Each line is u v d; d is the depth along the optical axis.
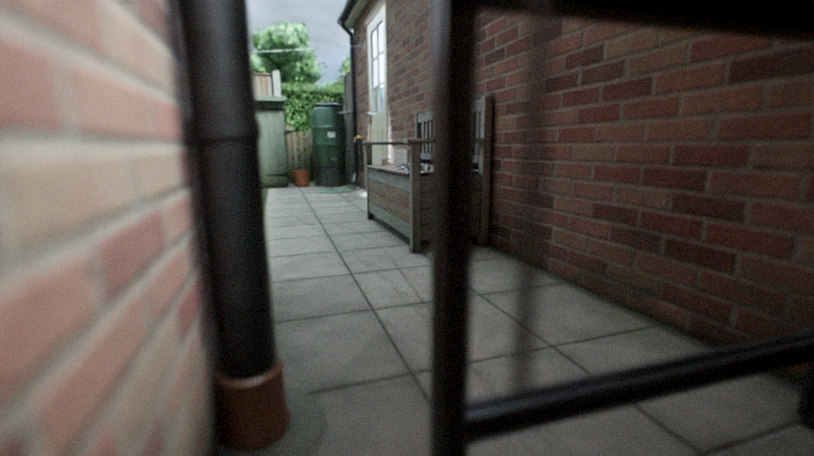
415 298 1.584
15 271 0.234
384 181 2.760
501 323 1.352
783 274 0.997
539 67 0.209
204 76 0.653
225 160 0.682
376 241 2.550
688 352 1.151
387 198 2.722
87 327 0.313
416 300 1.563
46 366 0.257
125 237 0.402
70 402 0.281
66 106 0.306
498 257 2.153
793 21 0.587
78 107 0.325
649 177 1.337
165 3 0.635
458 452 0.561
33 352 0.245
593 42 1.525
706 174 1.158
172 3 0.684
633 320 1.364
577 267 1.695
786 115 0.968
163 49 0.602
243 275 0.729
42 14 0.282
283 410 0.830
